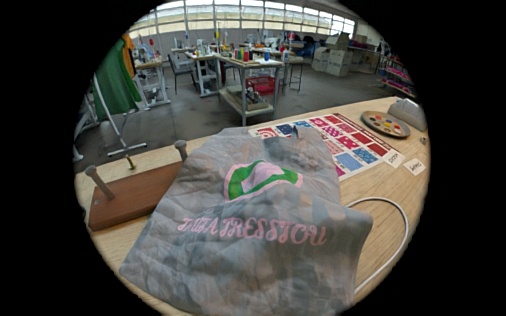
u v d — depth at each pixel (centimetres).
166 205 19.5
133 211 18.8
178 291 13.0
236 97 226.3
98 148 179.6
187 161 21.4
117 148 179.2
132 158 29.2
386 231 18.3
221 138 30.1
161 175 23.8
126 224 18.9
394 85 371.5
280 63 172.5
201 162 21.9
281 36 543.2
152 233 17.1
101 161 160.5
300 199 14.3
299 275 12.7
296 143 28.0
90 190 22.7
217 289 12.5
